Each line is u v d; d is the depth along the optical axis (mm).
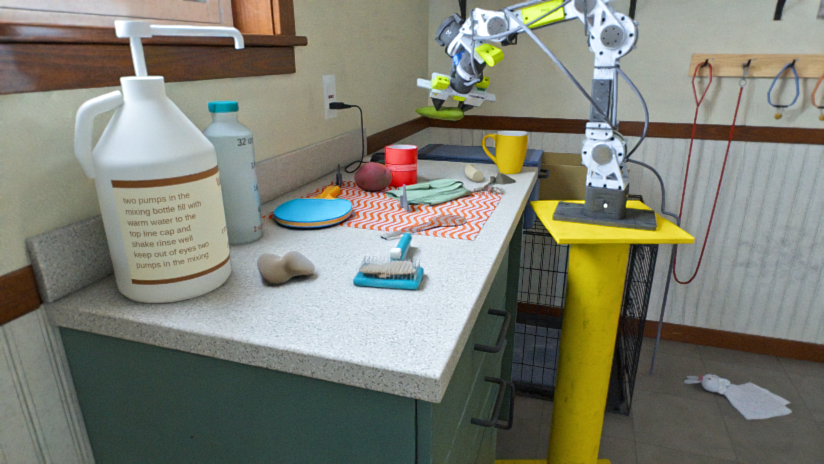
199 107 940
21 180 653
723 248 2113
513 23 1078
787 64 1808
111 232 661
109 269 769
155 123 639
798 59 1814
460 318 650
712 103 1957
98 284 743
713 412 1843
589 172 1088
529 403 1889
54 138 688
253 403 638
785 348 2156
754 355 2189
